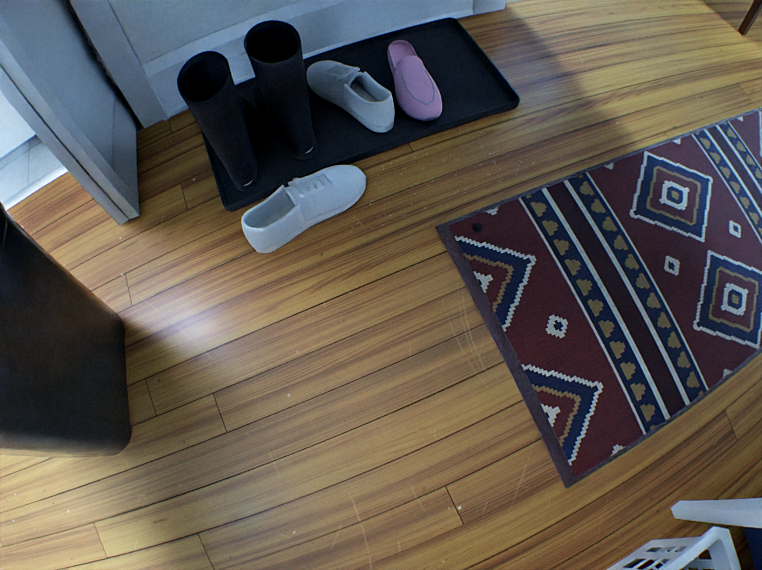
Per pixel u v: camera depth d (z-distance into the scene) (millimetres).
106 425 811
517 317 1005
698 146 1160
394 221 1084
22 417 547
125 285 1041
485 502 890
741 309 1004
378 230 1077
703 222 1081
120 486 890
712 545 643
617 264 1043
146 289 1037
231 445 927
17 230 605
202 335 1002
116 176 978
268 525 875
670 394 944
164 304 1025
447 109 1181
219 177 1122
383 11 1200
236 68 1174
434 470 912
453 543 864
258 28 870
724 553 611
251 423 943
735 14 1422
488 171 1126
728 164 1144
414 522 879
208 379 971
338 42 1246
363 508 889
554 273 1036
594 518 870
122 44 909
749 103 1241
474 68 1231
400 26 1273
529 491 894
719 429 917
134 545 847
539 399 949
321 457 922
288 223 1008
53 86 710
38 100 652
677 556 621
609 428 925
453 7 1275
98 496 879
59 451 676
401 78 1127
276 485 902
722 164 1143
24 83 603
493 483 902
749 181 1128
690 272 1036
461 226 1073
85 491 881
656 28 1336
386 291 1031
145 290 1036
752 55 1334
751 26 1405
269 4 1043
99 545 841
